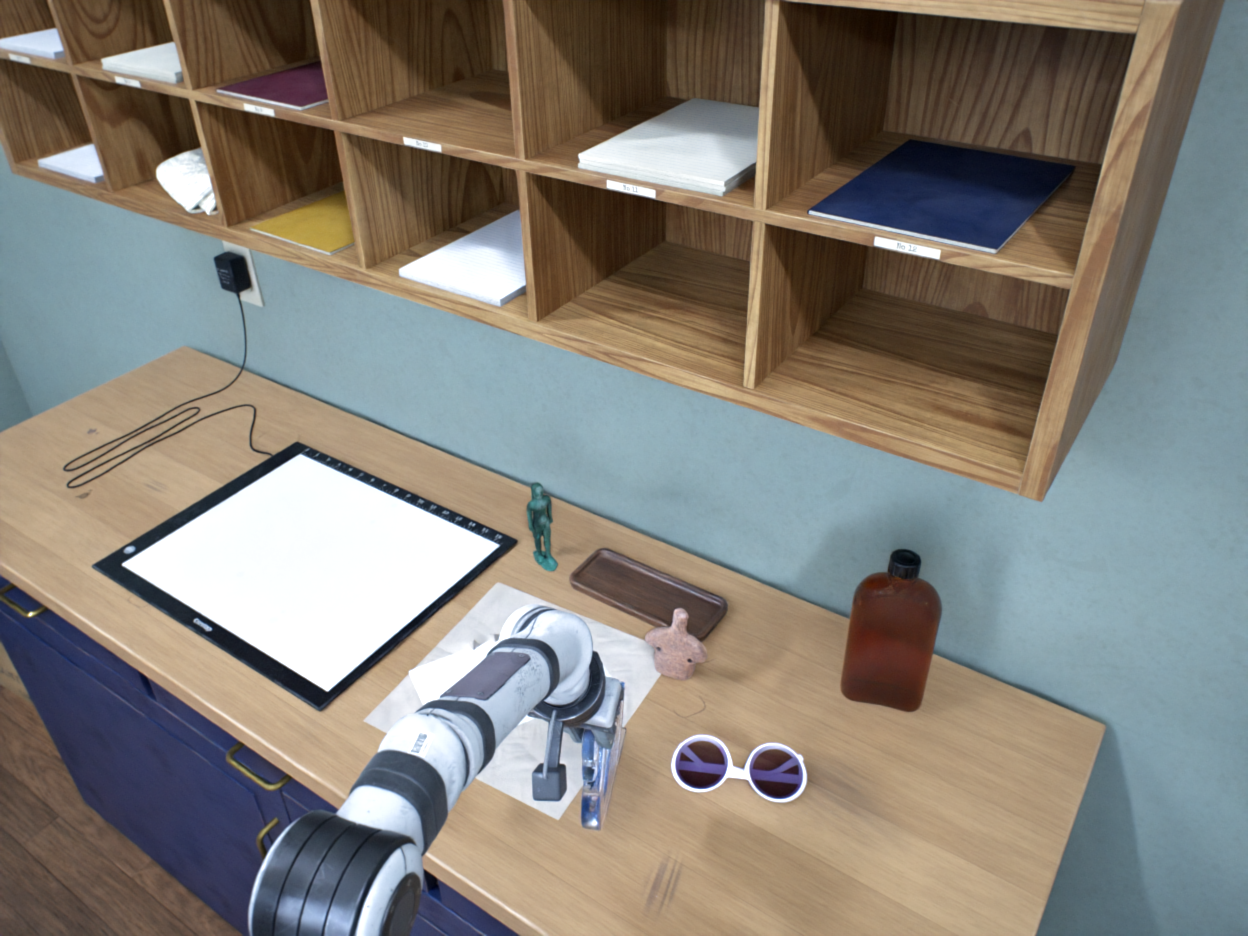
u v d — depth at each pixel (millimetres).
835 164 871
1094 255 654
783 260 845
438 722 565
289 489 1515
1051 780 1058
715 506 1339
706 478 1323
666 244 1153
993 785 1055
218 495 1508
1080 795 1043
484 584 1338
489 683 638
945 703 1149
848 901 951
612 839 1013
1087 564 1059
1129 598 1050
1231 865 1139
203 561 1379
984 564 1135
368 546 1398
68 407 1748
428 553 1382
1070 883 1297
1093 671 1120
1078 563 1065
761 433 1231
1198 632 1024
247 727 1145
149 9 1315
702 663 1209
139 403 1753
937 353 924
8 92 1429
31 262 2200
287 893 469
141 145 1362
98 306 2115
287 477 1541
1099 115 839
